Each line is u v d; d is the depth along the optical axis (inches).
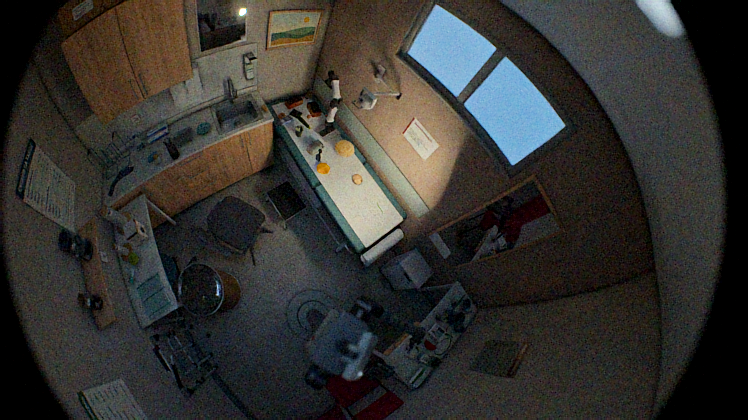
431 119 53.71
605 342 15.29
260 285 74.66
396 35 46.59
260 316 69.31
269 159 88.64
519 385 26.26
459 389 38.35
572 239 33.14
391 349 57.24
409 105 56.97
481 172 49.06
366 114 72.96
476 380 37.62
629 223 18.66
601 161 22.35
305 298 77.31
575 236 32.26
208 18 32.55
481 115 43.77
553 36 15.62
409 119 59.62
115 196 34.84
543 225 38.86
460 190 57.08
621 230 20.81
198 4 26.40
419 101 53.64
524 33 23.75
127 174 39.05
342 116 83.78
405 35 44.85
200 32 34.61
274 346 65.82
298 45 63.66
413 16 39.48
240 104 66.46
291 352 67.00
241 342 61.62
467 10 29.37
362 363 26.75
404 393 49.57
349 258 92.64
